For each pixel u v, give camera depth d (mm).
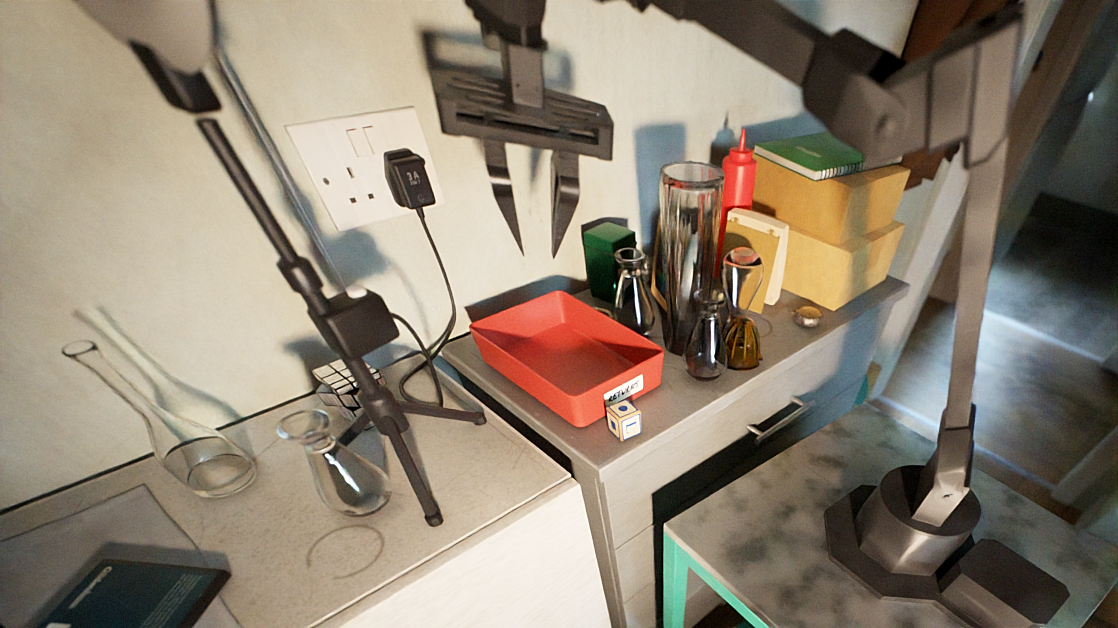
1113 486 1581
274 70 431
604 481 587
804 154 692
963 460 435
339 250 543
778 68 294
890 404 1993
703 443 700
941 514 492
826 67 278
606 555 754
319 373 531
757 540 591
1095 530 1494
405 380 620
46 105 366
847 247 717
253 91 431
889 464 681
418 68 496
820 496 639
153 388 506
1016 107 1936
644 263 783
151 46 255
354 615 432
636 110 677
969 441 429
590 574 685
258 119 443
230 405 561
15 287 407
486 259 660
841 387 950
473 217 617
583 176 682
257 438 551
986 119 276
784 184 727
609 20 587
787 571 567
